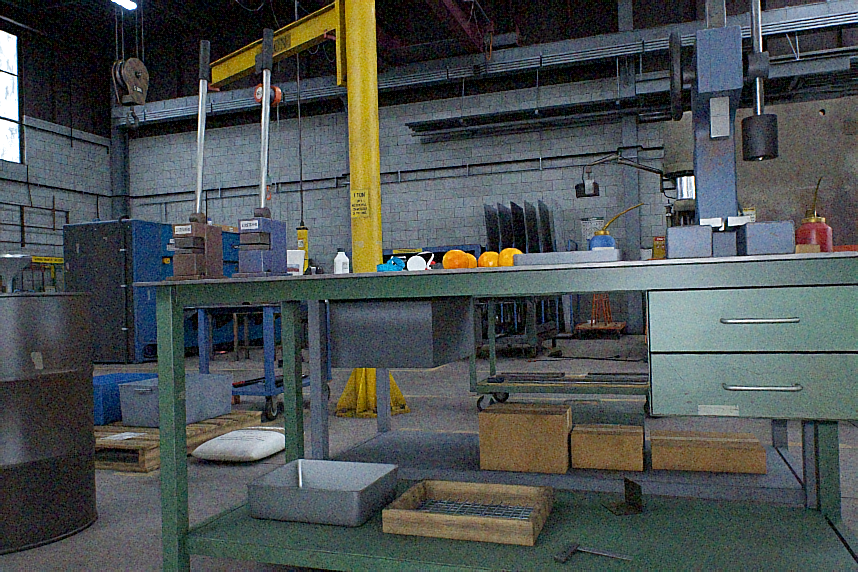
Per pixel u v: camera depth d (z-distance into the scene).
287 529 1.842
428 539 1.734
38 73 14.954
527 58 12.791
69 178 15.480
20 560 2.214
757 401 1.346
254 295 1.739
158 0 14.470
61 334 2.427
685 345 1.390
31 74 14.785
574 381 4.549
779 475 2.223
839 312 1.300
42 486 2.352
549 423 2.337
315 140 15.126
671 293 1.399
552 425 2.334
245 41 15.883
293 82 14.510
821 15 11.208
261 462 3.464
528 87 13.720
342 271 2.624
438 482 2.061
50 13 14.980
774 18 11.511
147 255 9.697
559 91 13.380
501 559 1.589
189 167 16.220
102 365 9.440
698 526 1.769
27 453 2.321
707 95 1.474
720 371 1.368
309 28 5.378
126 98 5.539
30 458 2.325
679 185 7.954
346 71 5.029
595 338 11.887
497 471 2.380
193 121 16.353
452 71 13.270
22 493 2.308
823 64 10.296
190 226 1.752
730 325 1.362
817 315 1.312
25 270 14.330
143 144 16.661
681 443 2.374
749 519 1.811
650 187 12.824
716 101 1.486
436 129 13.803
